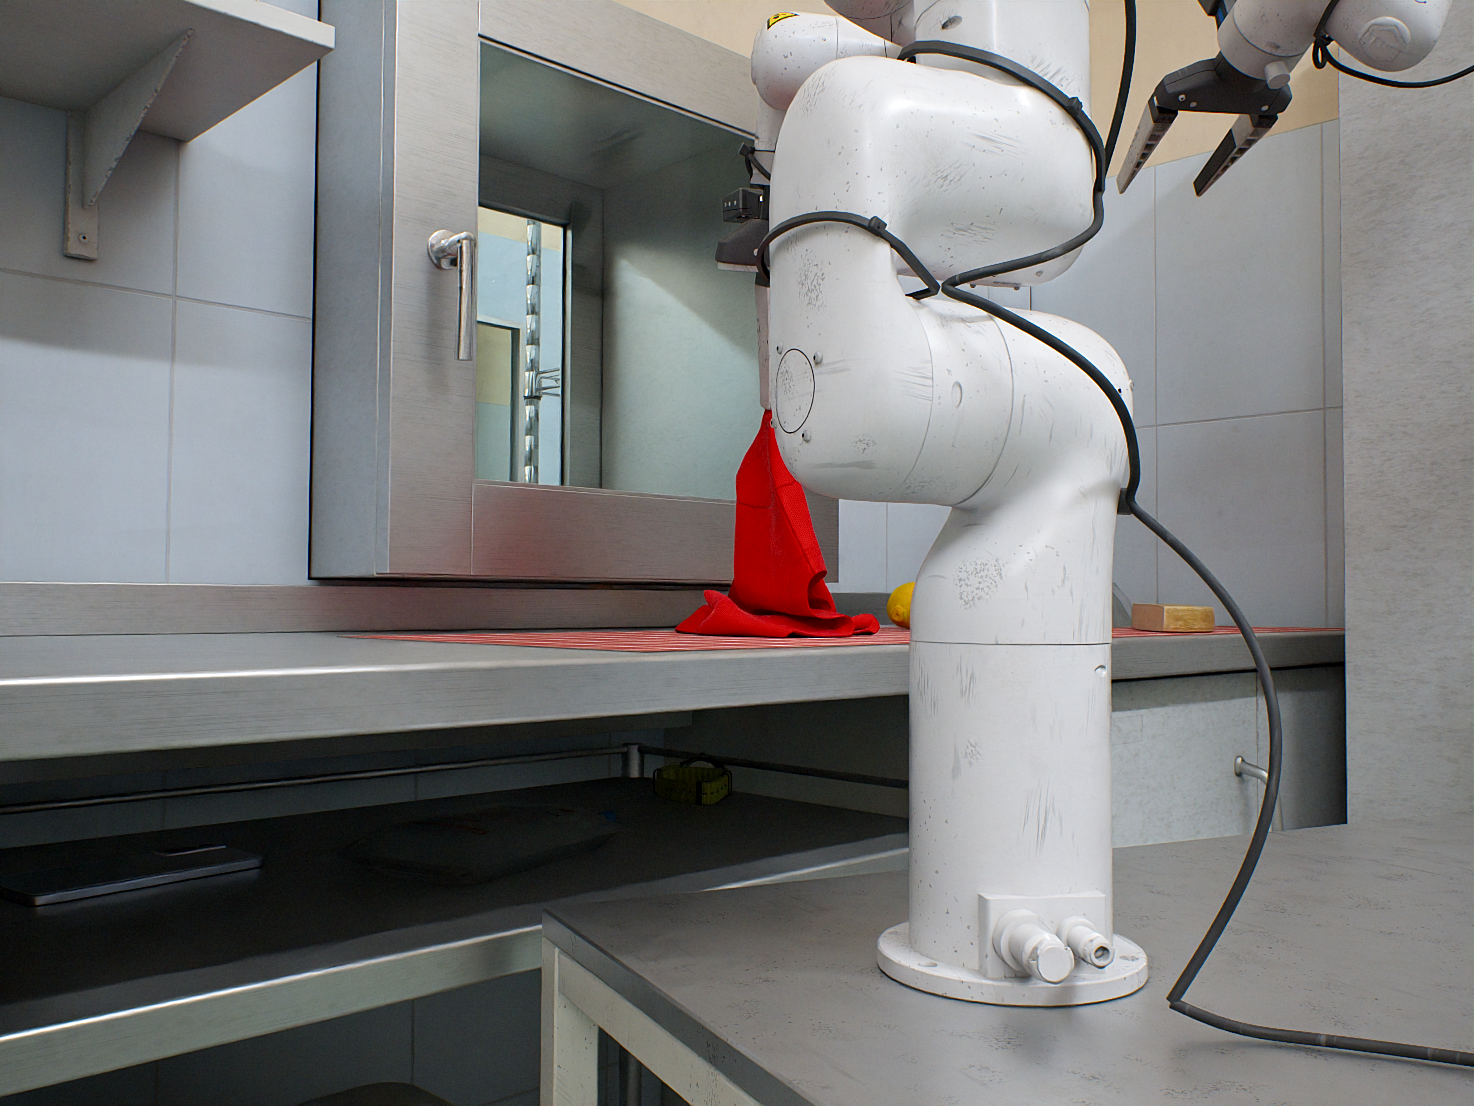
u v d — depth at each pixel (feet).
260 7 3.031
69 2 2.918
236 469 3.897
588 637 3.500
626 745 4.602
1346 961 2.056
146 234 3.728
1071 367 1.917
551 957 2.333
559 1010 2.312
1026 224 1.939
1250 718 4.461
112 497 3.647
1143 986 1.916
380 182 3.804
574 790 4.266
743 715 4.738
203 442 3.830
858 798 4.333
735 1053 1.655
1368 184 4.375
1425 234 4.241
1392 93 4.329
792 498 3.730
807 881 2.623
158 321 3.746
